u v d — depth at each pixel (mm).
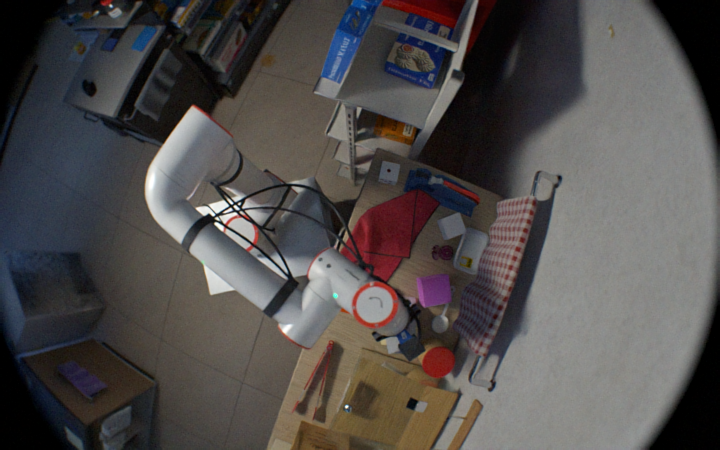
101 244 1873
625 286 365
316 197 1207
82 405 1043
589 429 303
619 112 471
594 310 423
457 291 982
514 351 630
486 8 947
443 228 953
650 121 367
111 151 1930
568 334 470
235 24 1629
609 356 342
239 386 1800
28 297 1097
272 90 1953
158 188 584
